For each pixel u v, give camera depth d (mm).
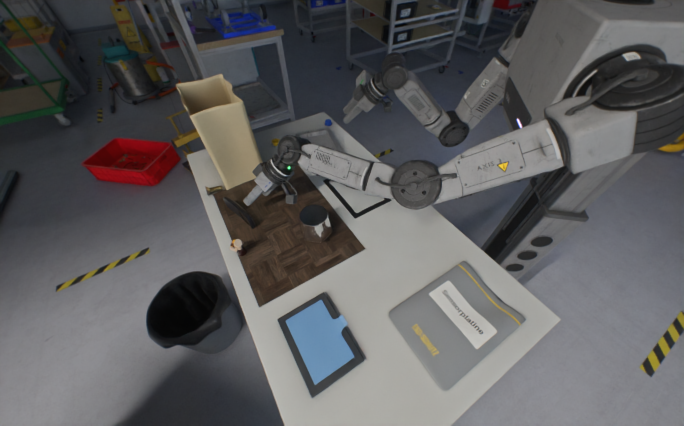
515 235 888
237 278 637
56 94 2790
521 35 662
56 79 3016
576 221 741
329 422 456
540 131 400
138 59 2917
